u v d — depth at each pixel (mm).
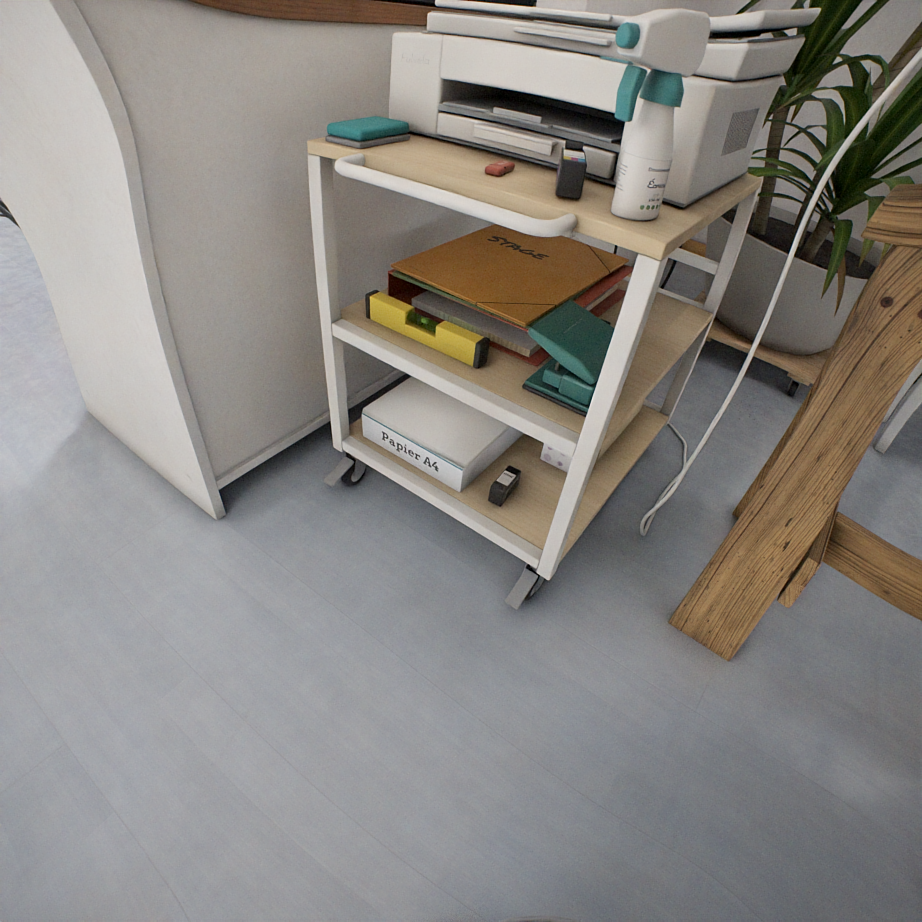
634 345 515
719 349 1480
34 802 572
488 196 516
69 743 616
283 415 925
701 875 569
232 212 670
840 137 967
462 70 568
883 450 1205
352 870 560
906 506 1077
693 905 549
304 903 527
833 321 1185
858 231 1588
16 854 547
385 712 699
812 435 622
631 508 1005
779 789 644
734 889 563
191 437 781
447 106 609
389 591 831
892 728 715
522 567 885
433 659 757
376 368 1078
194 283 676
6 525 849
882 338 535
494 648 777
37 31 477
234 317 753
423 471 879
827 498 632
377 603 814
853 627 839
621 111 404
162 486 950
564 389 652
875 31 1428
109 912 515
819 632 831
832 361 580
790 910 560
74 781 586
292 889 536
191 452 807
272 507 936
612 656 783
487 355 713
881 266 526
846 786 652
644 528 964
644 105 415
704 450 1148
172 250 627
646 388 709
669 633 818
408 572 859
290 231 760
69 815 564
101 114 489
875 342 541
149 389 780
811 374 1271
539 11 541
